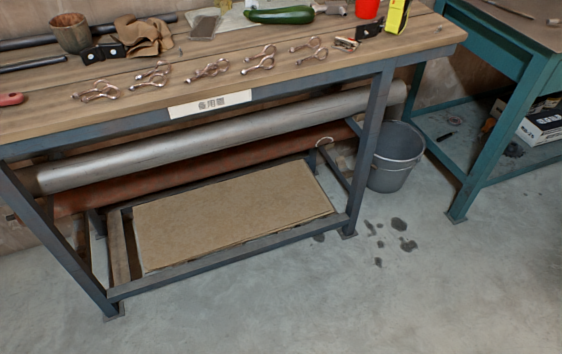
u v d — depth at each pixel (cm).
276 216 153.7
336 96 120.0
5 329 137.9
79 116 79.7
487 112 189.7
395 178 170.5
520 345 133.3
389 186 175.5
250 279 151.4
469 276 151.6
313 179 168.0
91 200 131.3
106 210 157.3
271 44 92.6
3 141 77.0
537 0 126.7
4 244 154.8
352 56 95.6
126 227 168.6
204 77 89.4
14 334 136.7
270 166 174.2
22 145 79.7
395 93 124.8
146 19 105.0
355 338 135.4
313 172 188.8
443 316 140.6
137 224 151.2
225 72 90.8
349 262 156.3
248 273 153.2
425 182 186.1
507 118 128.0
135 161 104.7
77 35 92.2
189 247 144.0
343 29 105.9
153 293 147.4
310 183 165.7
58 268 154.8
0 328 138.2
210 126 110.3
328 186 184.6
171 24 108.0
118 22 97.1
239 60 94.5
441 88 187.5
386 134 182.9
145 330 137.6
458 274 152.2
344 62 95.3
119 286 134.2
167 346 133.8
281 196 160.8
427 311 141.9
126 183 134.0
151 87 86.8
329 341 134.8
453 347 133.0
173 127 144.9
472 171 150.5
